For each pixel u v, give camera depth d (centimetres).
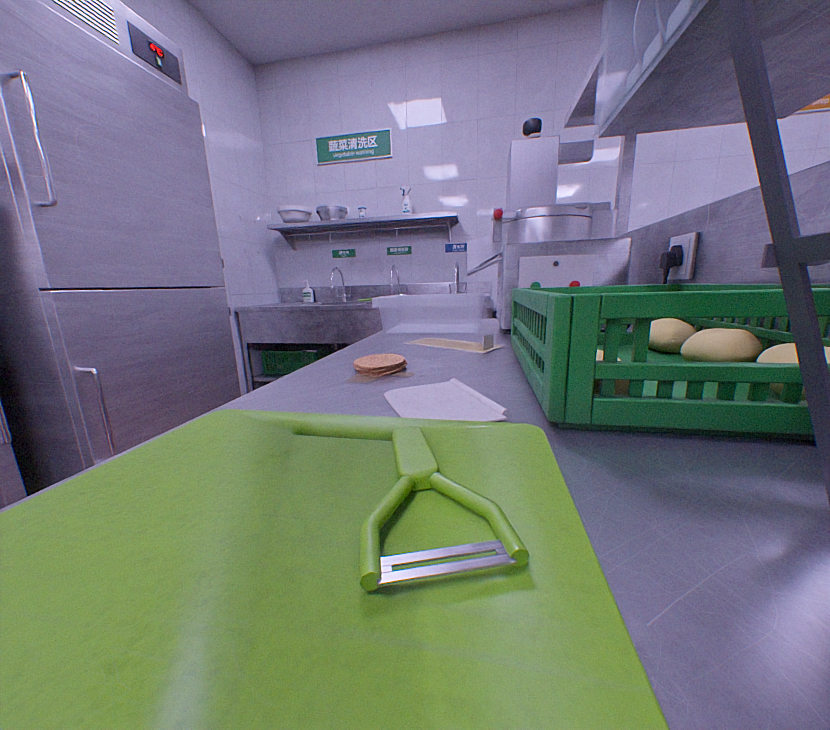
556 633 10.8
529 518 16.1
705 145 250.7
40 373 105.2
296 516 16.7
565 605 11.7
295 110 301.9
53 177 97.9
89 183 106.9
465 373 50.2
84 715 9.0
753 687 10.9
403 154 292.3
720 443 26.8
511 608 11.6
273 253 332.6
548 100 263.6
